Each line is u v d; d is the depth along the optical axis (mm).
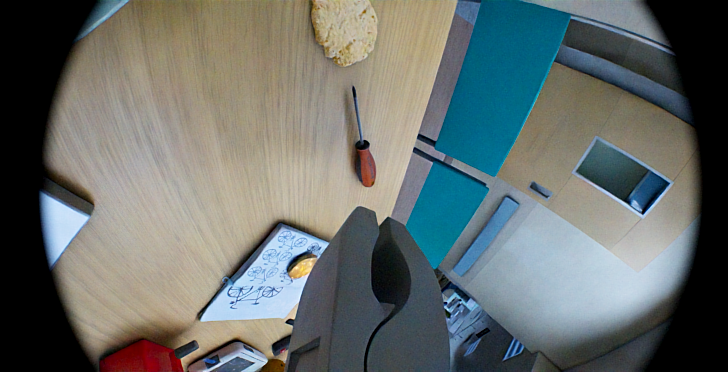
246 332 329
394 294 115
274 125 174
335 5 137
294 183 226
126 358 153
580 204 1286
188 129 129
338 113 212
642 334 1049
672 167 764
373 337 75
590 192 1215
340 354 65
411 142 336
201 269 198
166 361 192
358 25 159
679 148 712
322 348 70
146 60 89
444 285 8909
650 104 796
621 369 1013
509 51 414
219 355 286
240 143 162
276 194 217
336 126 220
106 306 131
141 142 109
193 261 186
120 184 110
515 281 2018
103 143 91
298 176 224
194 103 123
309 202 258
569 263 1554
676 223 777
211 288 221
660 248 870
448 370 78
